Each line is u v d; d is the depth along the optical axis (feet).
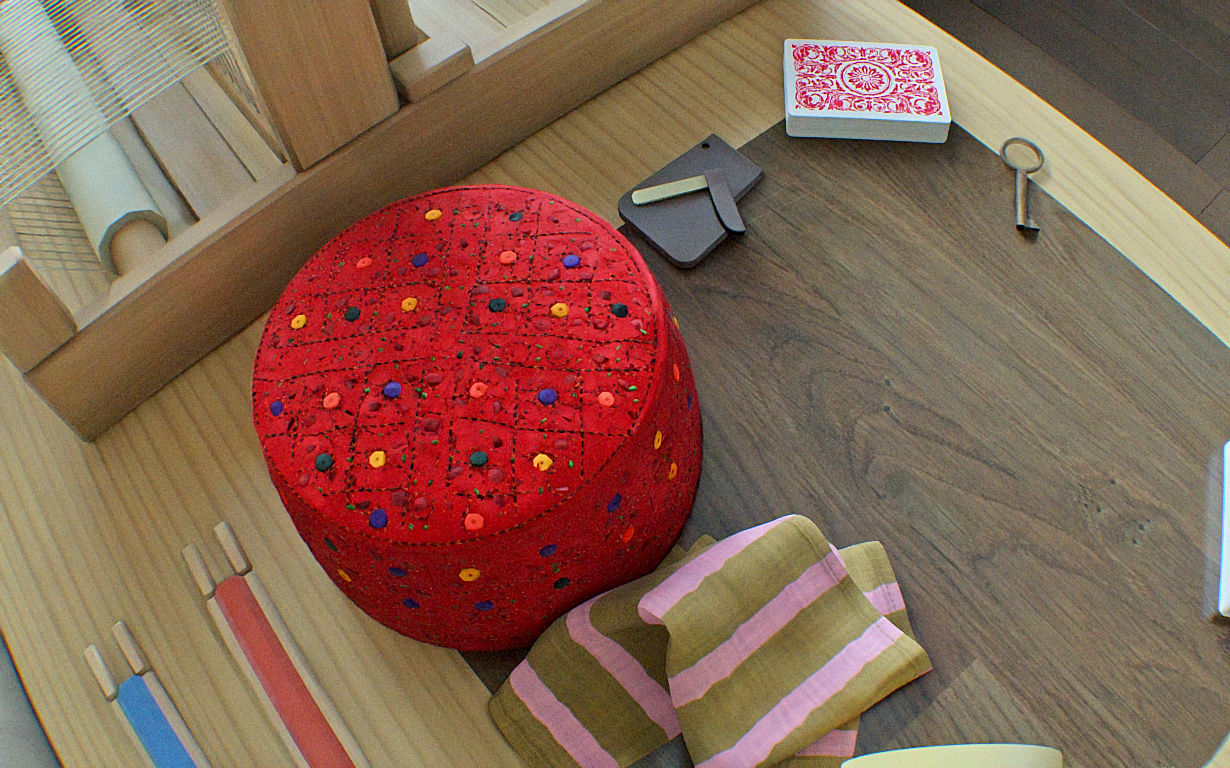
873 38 1.881
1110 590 1.317
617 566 1.278
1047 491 1.399
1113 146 4.874
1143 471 1.400
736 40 1.894
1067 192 1.669
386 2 1.450
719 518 1.416
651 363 1.233
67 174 1.610
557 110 1.786
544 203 1.375
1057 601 1.317
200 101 1.934
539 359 1.222
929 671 1.287
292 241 1.572
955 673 1.282
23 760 1.187
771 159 1.732
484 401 1.195
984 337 1.531
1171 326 1.520
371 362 1.234
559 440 1.172
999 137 1.738
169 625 1.383
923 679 1.282
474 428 1.178
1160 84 5.102
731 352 1.546
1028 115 1.764
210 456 1.519
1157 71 5.157
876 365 1.519
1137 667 1.258
